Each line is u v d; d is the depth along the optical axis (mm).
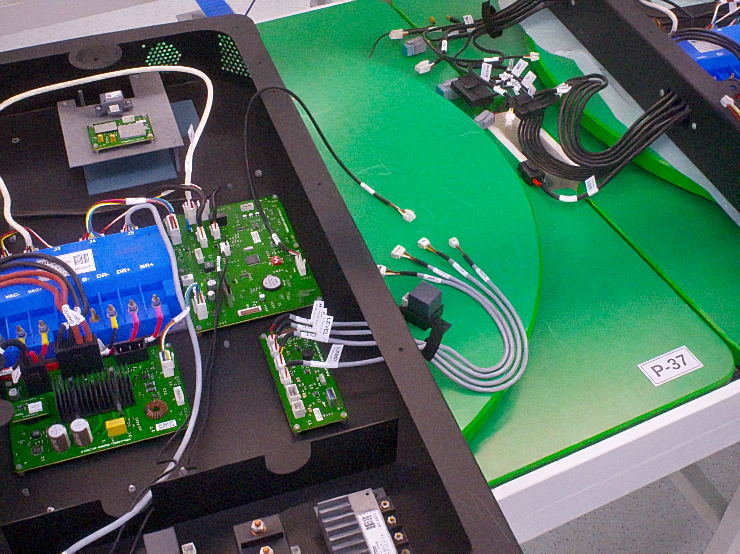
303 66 1487
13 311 1054
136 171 1302
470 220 1241
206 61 1435
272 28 1645
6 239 1201
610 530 1877
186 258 1164
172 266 1081
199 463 972
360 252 1050
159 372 1039
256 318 1099
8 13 1841
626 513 1904
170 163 1315
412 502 944
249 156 1324
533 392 1098
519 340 1091
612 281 1226
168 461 911
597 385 1106
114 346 1038
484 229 1229
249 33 1364
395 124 1384
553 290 1213
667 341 1155
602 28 1470
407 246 1205
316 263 1178
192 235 1193
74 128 1287
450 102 1425
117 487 950
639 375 1117
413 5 1707
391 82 1460
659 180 1371
